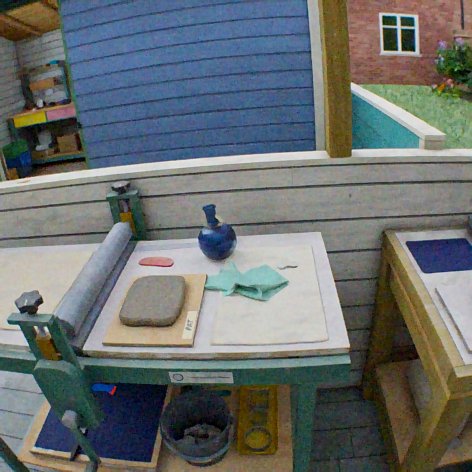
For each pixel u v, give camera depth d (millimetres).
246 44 2326
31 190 1277
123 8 2252
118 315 881
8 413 1607
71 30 2340
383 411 1256
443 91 8187
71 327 790
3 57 5082
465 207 1167
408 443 1080
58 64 5304
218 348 774
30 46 5362
